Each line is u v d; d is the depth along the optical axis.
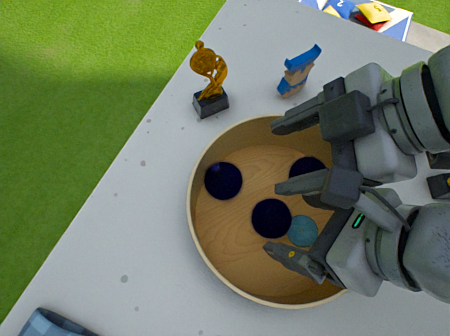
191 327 0.372
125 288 0.386
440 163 0.252
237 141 0.424
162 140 0.472
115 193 0.435
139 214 0.425
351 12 1.439
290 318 0.382
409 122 0.187
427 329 0.384
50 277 0.387
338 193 0.190
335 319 0.384
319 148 0.422
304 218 0.417
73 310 0.373
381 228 0.218
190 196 0.337
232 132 0.384
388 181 0.225
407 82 0.185
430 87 0.178
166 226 0.420
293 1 0.611
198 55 0.371
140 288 0.387
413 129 0.188
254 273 0.391
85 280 0.387
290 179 0.280
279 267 0.395
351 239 0.236
